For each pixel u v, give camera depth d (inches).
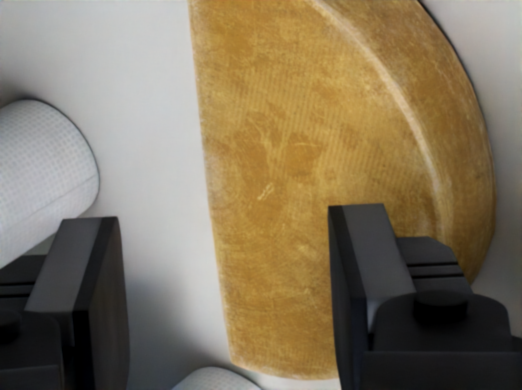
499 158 13.08
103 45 16.02
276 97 12.95
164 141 16.06
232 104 13.34
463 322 5.01
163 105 15.80
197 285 16.81
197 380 16.99
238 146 13.54
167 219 16.64
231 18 12.87
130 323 18.05
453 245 12.66
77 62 16.45
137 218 17.00
